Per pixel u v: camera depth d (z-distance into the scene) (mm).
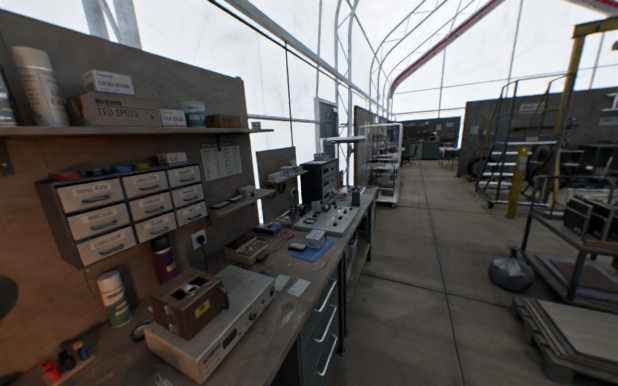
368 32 5681
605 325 1432
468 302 1957
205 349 601
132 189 766
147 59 915
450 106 10867
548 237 2977
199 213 1019
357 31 5093
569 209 1814
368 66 6873
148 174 810
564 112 3338
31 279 665
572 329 1418
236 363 652
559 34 8723
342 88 4626
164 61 977
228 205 1221
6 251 620
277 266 1131
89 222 667
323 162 2213
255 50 2079
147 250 960
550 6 8652
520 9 8973
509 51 9472
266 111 2298
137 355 695
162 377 625
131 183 762
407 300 2021
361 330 1742
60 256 718
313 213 1912
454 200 4715
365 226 2839
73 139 729
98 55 773
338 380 1398
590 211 1676
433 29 8630
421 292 2110
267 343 709
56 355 711
